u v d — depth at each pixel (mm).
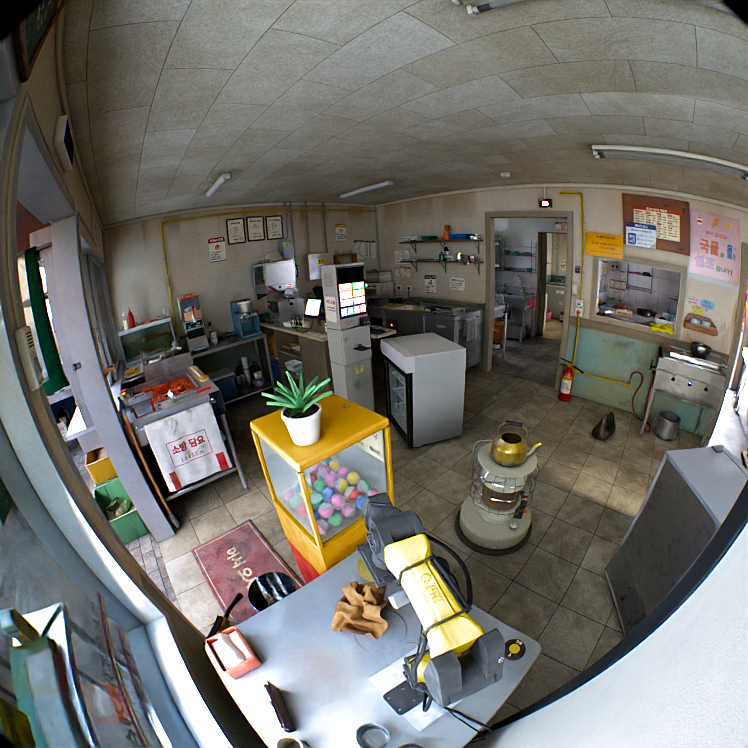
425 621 326
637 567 1010
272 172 2260
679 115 618
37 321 941
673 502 870
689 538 714
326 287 2471
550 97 955
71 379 1198
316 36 601
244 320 3597
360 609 704
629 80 568
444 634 295
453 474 2330
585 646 947
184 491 1905
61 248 928
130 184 1510
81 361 1173
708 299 1866
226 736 332
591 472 2125
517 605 1271
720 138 565
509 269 5462
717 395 1719
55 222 849
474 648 297
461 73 885
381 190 3546
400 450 2676
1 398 286
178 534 1767
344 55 750
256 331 3625
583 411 3012
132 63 402
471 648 305
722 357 1842
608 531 1571
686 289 2029
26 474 338
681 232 1851
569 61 610
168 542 1686
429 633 312
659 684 93
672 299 3482
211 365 3603
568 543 1571
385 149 1998
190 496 2145
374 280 4793
